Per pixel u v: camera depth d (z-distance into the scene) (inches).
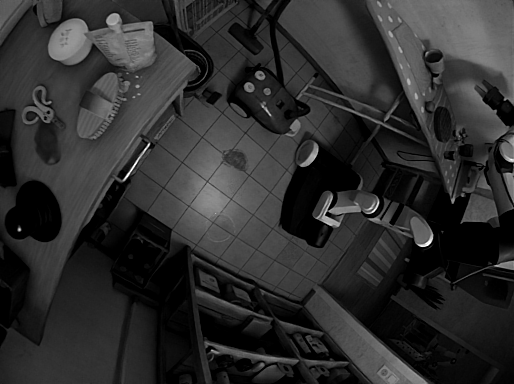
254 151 55.02
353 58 44.29
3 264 9.20
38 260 12.67
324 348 47.22
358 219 73.28
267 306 49.37
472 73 23.13
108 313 29.03
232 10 45.98
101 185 14.61
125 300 35.65
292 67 54.68
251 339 43.54
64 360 13.99
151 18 32.64
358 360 41.21
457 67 25.14
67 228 13.79
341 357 43.64
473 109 28.52
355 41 39.21
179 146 48.28
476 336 44.91
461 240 20.19
